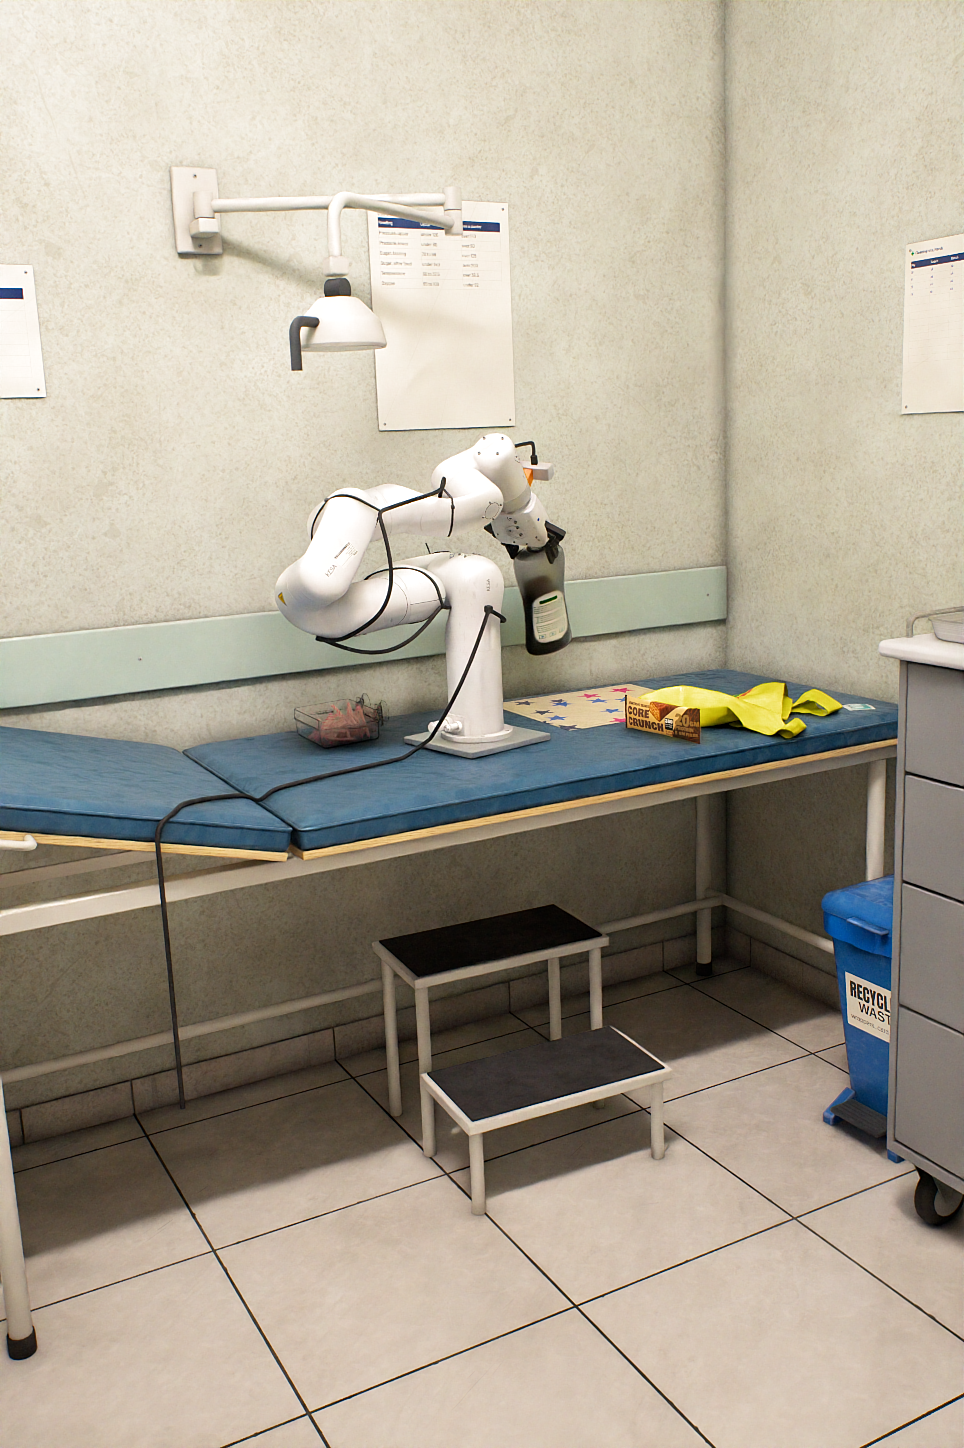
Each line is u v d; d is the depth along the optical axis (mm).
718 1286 1910
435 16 2409
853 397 2529
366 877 2633
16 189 2123
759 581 2842
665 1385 1716
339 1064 2640
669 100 2672
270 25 2271
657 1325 1832
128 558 2305
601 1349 1788
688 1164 2230
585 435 2707
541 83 2531
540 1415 1673
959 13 2202
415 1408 1693
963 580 2354
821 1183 2158
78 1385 1760
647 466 2793
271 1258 2018
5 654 2219
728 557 2923
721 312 2818
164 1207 2166
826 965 2817
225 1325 1869
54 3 2105
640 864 2960
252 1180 2235
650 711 2292
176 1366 1789
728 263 2793
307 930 2590
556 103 2553
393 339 2468
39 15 2097
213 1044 2534
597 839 2891
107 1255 2043
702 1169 2213
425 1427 1660
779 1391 1697
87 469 2247
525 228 2565
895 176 2367
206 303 2297
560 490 2700
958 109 2229
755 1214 2081
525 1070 2223
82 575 2272
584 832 2871
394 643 2562
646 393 2761
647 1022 2772
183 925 2465
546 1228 2066
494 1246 2026
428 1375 1752
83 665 2284
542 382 2639
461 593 2191
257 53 2268
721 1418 1655
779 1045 2645
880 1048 2271
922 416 2386
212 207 2210
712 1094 2461
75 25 2125
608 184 2637
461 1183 2201
